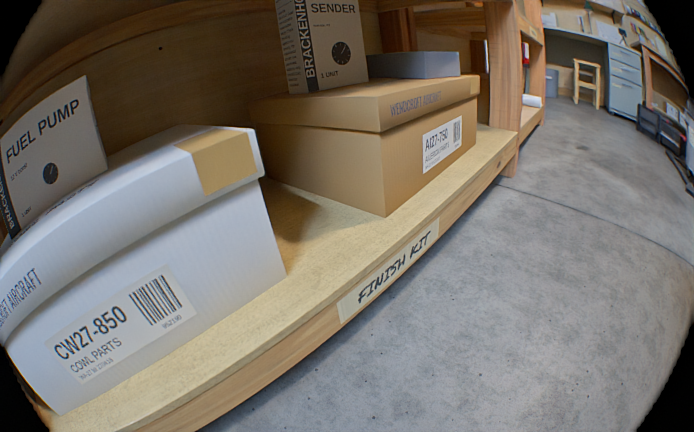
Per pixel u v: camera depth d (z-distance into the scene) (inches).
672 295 7.59
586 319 11.14
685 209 13.35
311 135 15.05
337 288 10.29
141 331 6.95
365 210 14.79
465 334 13.10
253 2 18.81
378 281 12.27
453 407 9.71
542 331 11.75
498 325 13.03
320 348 13.84
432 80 15.61
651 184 21.04
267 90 24.10
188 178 7.05
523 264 16.53
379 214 14.17
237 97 22.30
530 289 14.54
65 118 6.25
